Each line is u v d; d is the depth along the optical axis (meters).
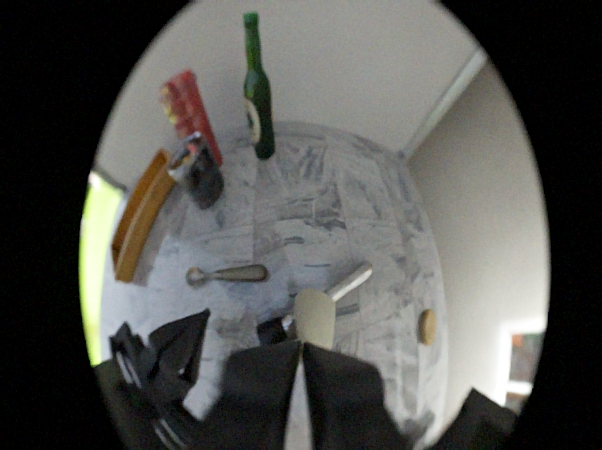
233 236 0.186
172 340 0.059
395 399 0.190
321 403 0.051
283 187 0.226
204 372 0.128
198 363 0.081
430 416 0.187
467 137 0.146
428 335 0.222
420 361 0.225
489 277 0.158
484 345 0.150
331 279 0.211
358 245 0.238
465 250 0.258
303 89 0.206
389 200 0.298
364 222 0.255
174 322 0.068
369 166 0.310
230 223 0.189
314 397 0.054
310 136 0.281
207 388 0.123
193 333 0.079
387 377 0.198
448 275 0.345
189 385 0.063
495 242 0.129
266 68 0.141
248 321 0.168
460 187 0.239
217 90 0.133
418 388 0.208
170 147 0.157
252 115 0.139
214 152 0.169
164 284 0.130
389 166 0.348
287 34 0.088
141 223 0.099
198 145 0.120
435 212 0.383
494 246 0.134
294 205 0.223
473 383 0.157
